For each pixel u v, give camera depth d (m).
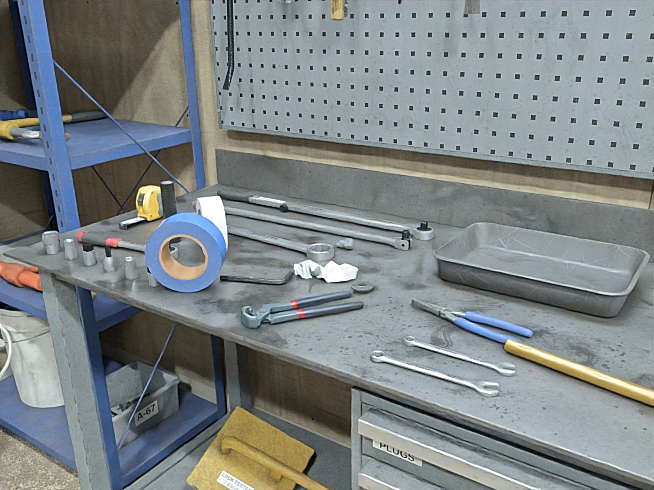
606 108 1.151
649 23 1.072
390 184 1.471
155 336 2.262
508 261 1.204
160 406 2.019
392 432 0.861
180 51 1.768
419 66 1.333
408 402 0.876
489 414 0.760
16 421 2.054
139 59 1.873
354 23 1.389
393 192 1.473
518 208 1.311
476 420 0.755
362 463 0.960
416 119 1.374
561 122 1.203
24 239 2.216
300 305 1.032
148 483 1.678
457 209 1.392
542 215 1.287
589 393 0.797
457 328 0.964
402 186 1.454
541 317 0.993
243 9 1.550
